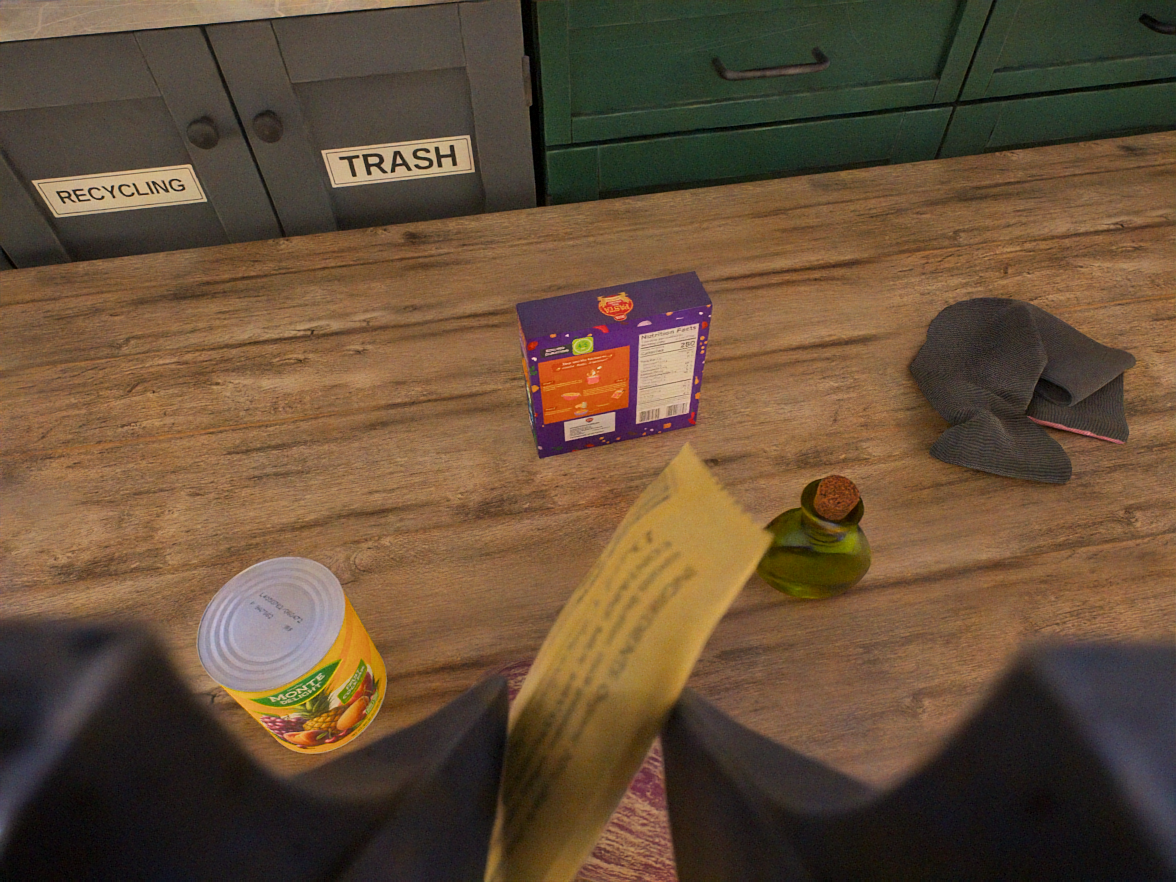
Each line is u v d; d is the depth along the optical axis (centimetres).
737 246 75.6
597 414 56.5
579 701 11.9
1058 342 65.2
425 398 63.3
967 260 73.3
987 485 56.3
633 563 12.3
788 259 74.1
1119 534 53.4
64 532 55.6
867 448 58.8
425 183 86.0
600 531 54.5
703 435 60.1
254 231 86.0
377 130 80.4
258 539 54.8
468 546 54.0
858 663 47.8
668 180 89.8
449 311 70.3
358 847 5.9
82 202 81.2
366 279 73.6
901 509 55.1
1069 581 51.1
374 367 65.8
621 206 80.5
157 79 72.2
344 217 87.7
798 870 5.8
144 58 70.7
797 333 67.3
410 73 76.5
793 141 88.6
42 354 67.9
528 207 89.5
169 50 70.4
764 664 47.9
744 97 84.0
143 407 63.4
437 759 8.3
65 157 77.3
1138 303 68.8
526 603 51.0
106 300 72.5
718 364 65.1
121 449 60.6
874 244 75.3
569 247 76.2
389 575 52.7
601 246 76.1
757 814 7.0
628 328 50.5
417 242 77.3
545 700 13.0
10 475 59.1
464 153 84.0
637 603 11.6
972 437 56.1
